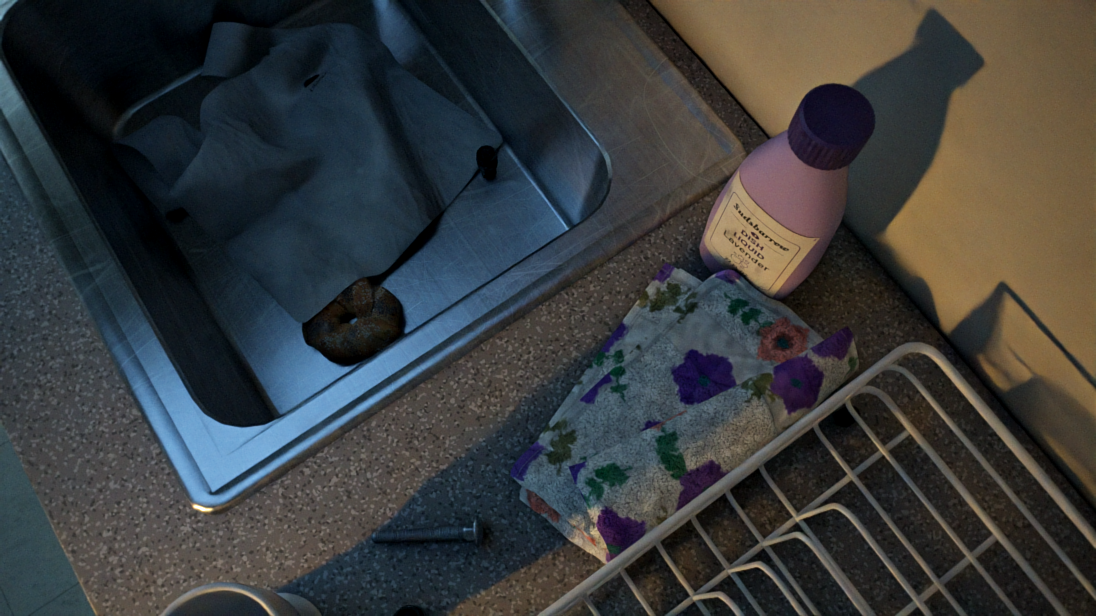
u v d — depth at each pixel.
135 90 0.875
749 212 0.530
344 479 0.596
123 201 0.774
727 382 0.603
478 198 0.854
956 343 0.625
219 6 0.856
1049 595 0.549
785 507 0.591
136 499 0.591
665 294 0.631
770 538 0.564
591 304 0.639
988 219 0.520
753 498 0.593
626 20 0.716
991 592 0.573
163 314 0.668
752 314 0.616
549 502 0.573
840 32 0.539
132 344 0.625
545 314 0.636
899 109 0.533
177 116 0.884
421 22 0.902
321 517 0.588
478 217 0.847
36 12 0.742
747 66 0.655
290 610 0.488
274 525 0.586
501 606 0.569
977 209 0.523
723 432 0.565
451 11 0.804
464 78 0.881
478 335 0.626
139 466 0.598
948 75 0.480
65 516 0.587
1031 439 0.606
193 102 0.889
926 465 0.600
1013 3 0.415
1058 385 0.551
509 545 0.582
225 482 0.593
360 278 0.799
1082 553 0.581
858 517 0.589
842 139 0.430
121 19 0.800
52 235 0.651
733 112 0.692
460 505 0.591
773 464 0.600
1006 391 0.605
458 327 0.630
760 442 0.573
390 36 0.916
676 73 0.699
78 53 0.799
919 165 0.547
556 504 0.570
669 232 0.658
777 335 0.614
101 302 0.634
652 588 0.573
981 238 0.535
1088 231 0.456
